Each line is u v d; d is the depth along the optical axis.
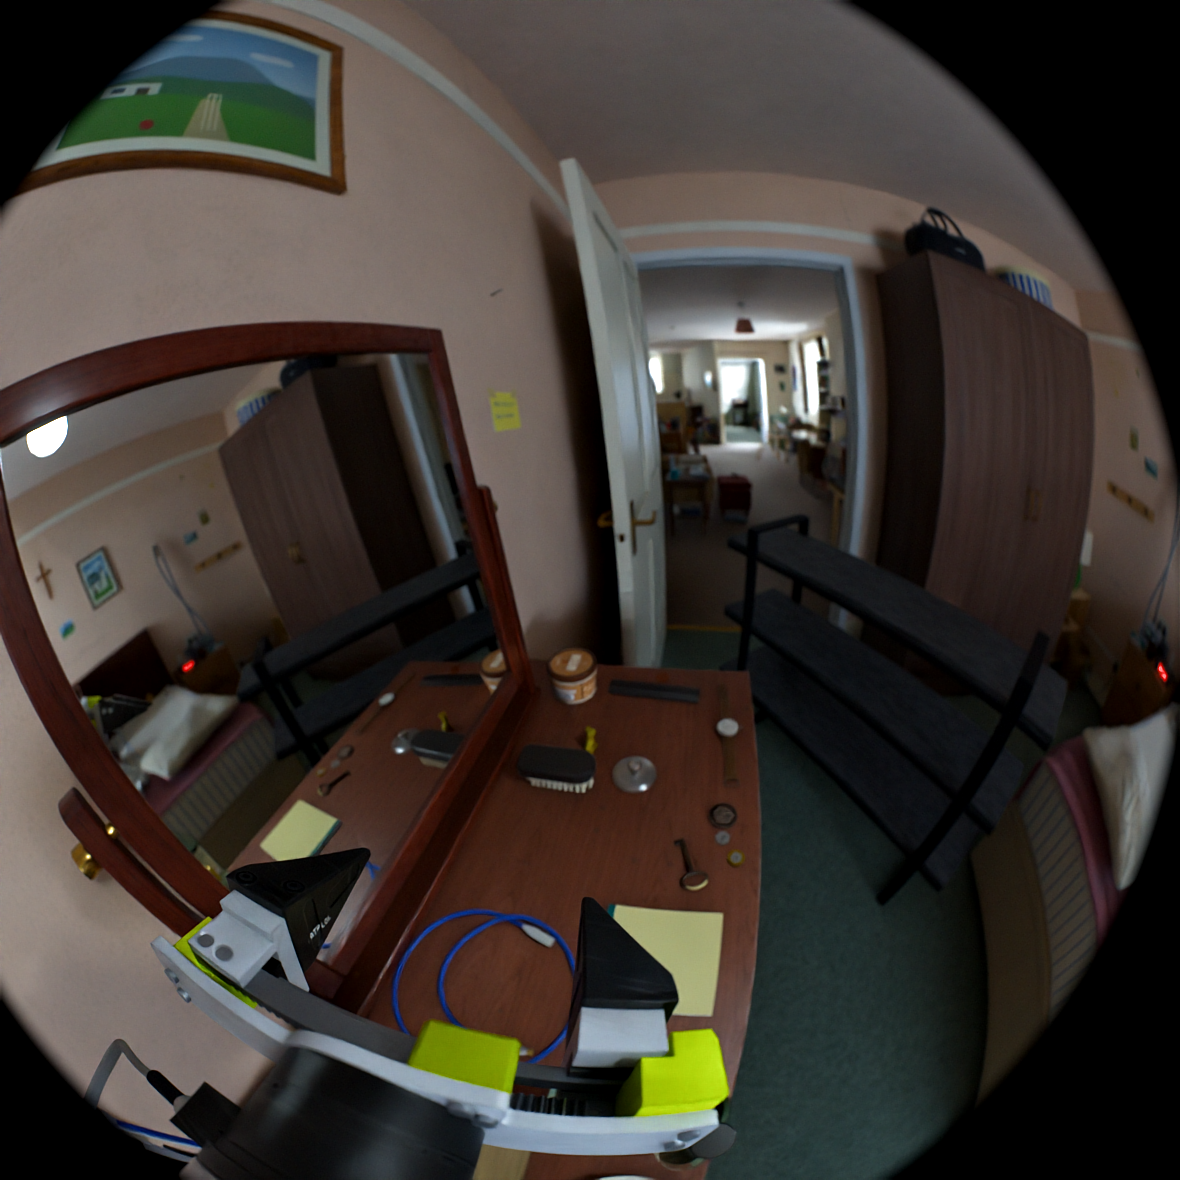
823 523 3.648
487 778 0.598
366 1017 0.285
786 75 0.319
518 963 0.356
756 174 1.061
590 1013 0.070
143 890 0.136
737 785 0.517
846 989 0.582
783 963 0.755
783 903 0.932
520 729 0.698
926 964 0.483
